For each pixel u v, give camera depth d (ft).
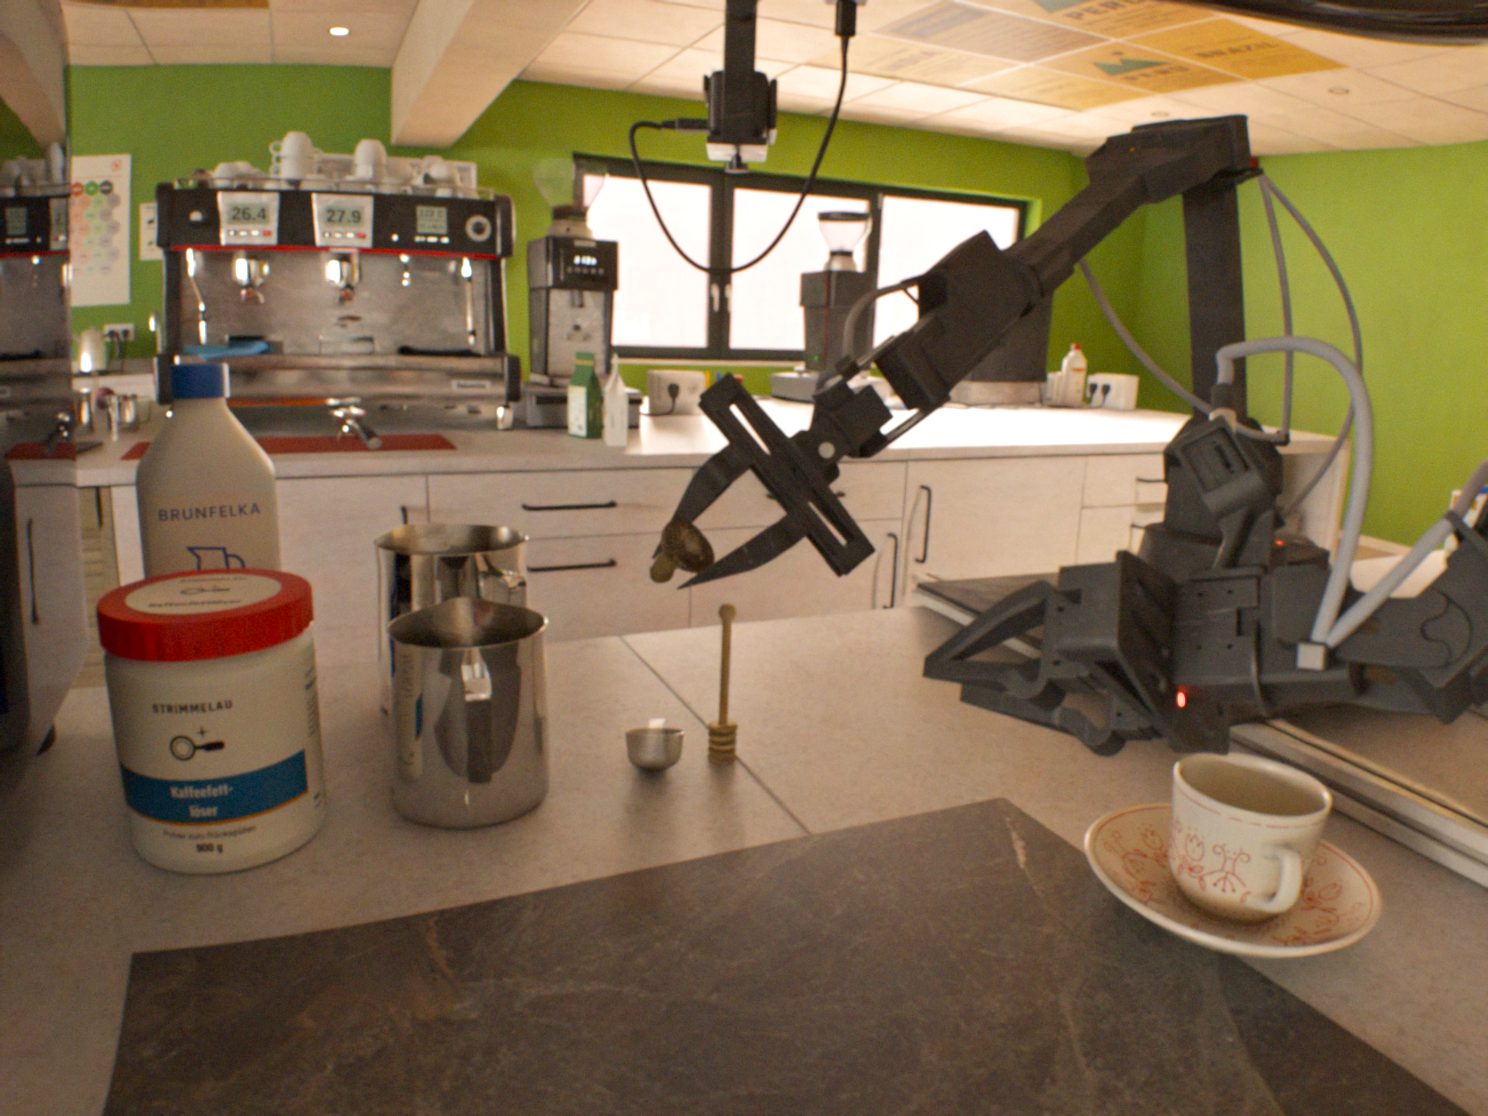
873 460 8.182
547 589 7.206
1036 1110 1.190
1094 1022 1.358
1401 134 16.605
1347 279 19.417
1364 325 19.167
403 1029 1.300
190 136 15.599
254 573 1.839
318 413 9.349
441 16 10.885
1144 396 24.914
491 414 9.809
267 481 2.143
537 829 1.851
